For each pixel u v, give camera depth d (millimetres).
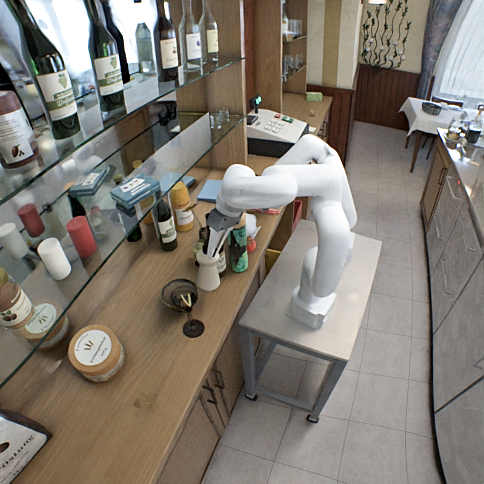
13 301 533
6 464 597
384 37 3836
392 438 1380
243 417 1543
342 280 1238
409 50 3823
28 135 514
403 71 4016
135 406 762
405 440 1366
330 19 2423
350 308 1132
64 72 542
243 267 1146
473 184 1638
